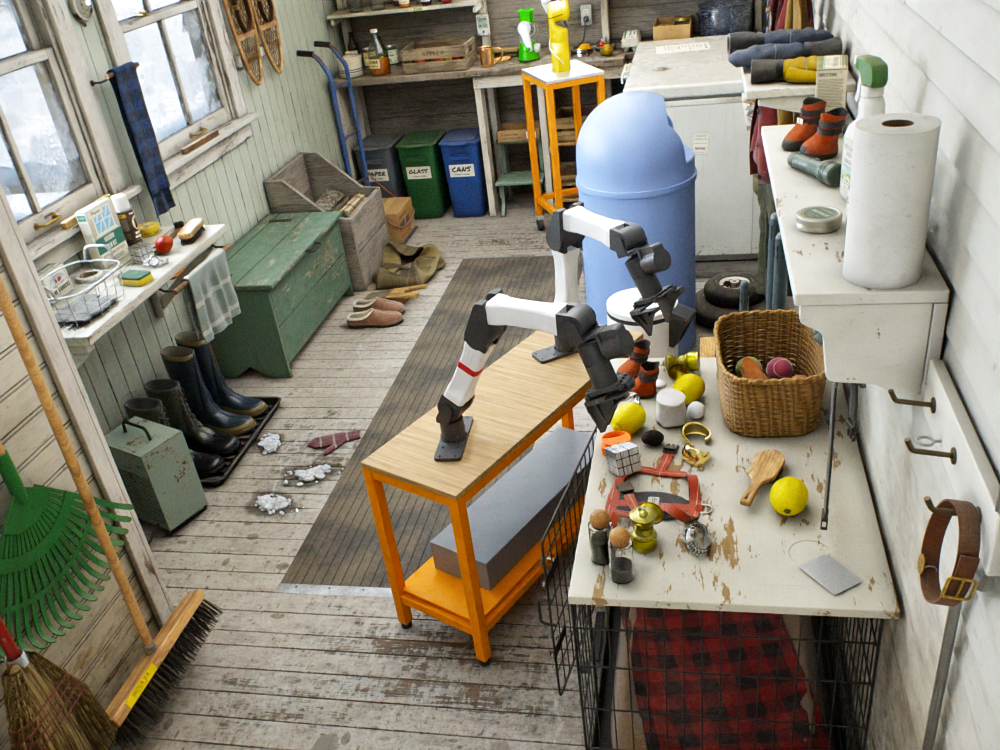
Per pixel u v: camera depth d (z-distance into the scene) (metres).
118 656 2.406
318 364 4.136
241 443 3.558
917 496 1.546
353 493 3.231
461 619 2.448
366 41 5.606
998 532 1.055
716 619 2.450
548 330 1.996
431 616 2.507
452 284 4.745
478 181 5.487
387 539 2.451
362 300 4.571
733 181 4.178
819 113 1.917
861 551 1.775
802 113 1.932
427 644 2.567
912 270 1.331
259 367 4.049
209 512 3.235
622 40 5.024
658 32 4.964
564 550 2.847
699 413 2.217
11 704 1.874
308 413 3.763
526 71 4.781
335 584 2.824
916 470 1.539
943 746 1.383
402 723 2.339
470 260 5.008
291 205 4.617
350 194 5.056
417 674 2.476
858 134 1.270
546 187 5.430
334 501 3.202
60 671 1.992
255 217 4.504
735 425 2.146
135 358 3.551
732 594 1.714
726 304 3.941
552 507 2.684
